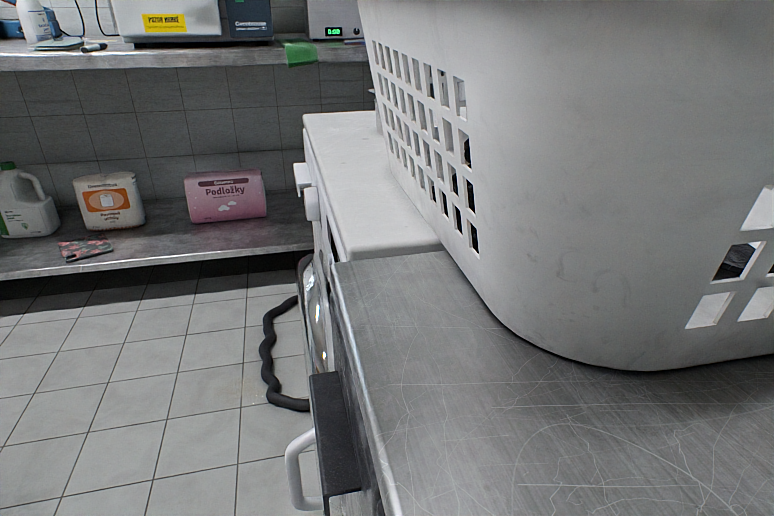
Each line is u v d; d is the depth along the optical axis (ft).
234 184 6.794
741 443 0.873
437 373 1.031
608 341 0.983
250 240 6.464
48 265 5.909
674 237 0.809
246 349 5.535
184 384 5.053
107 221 6.646
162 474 4.122
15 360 5.418
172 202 7.649
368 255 1.561
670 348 0.981
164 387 5.019
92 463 4.229
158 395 4.921
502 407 0.946
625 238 0.826
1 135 6.938
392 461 0.840
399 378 1.018
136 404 4.819
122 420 4.643
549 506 0.767
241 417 4.655
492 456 0.848
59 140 7.110
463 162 1.142
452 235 1.386
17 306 6.342
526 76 0.770
